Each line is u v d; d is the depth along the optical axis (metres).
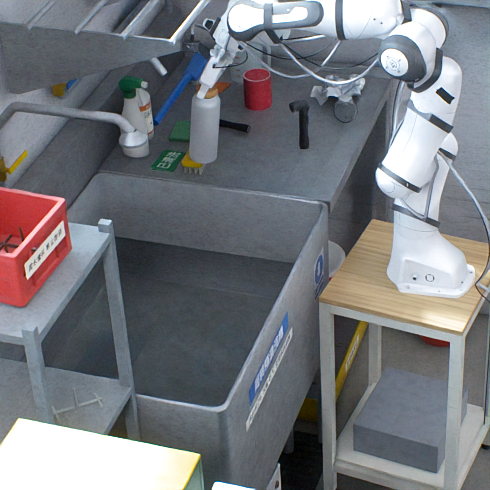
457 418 3.467
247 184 3.634
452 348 3.345
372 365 3.979
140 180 3.692
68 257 2.619
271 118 3.915
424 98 3.135
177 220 3.730
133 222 3.784
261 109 3.949
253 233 3.672
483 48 3.947
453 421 3.477
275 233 3.648
